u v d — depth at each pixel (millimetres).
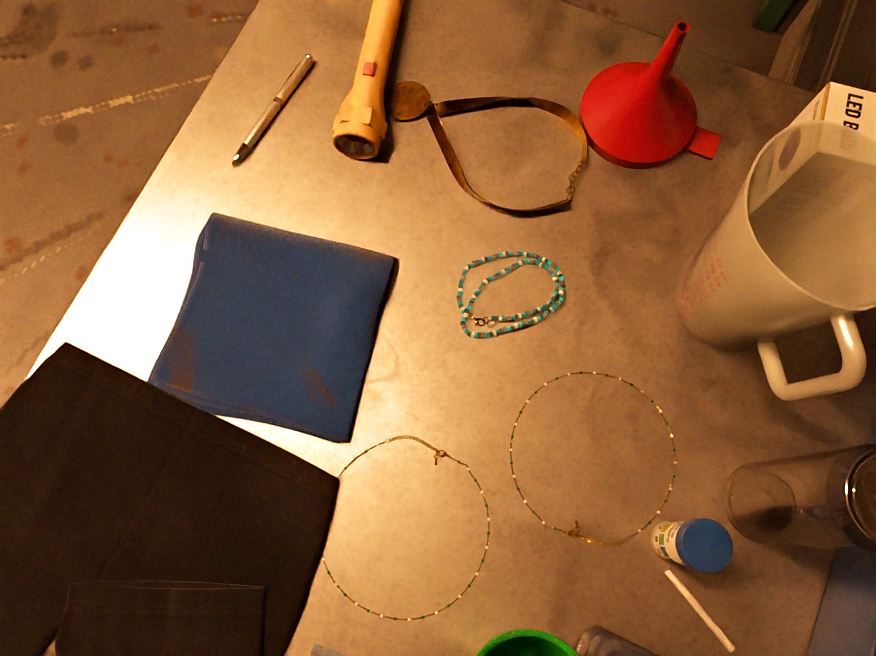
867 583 494
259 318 595
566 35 676
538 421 576
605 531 553
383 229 622
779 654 528
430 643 531
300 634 533
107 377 582
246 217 626
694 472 565
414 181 635
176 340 588
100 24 1745
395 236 621
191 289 599
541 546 550
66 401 577
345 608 538
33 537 548
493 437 573
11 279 1565
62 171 1636
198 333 589
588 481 563
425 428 575
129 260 615
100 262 615
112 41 1732
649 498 559
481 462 567
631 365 589
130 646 516
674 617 536
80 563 543
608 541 551
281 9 685
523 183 634
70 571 541
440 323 599
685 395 582
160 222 625
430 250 617
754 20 1742
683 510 557
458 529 553
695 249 616
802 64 1410
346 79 664
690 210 626
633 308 602
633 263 613
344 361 583
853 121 516
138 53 1722
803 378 585
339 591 541
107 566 542
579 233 621
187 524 551
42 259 1577
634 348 592
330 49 673
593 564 546
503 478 564
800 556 547
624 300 604
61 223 1601
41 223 1601
